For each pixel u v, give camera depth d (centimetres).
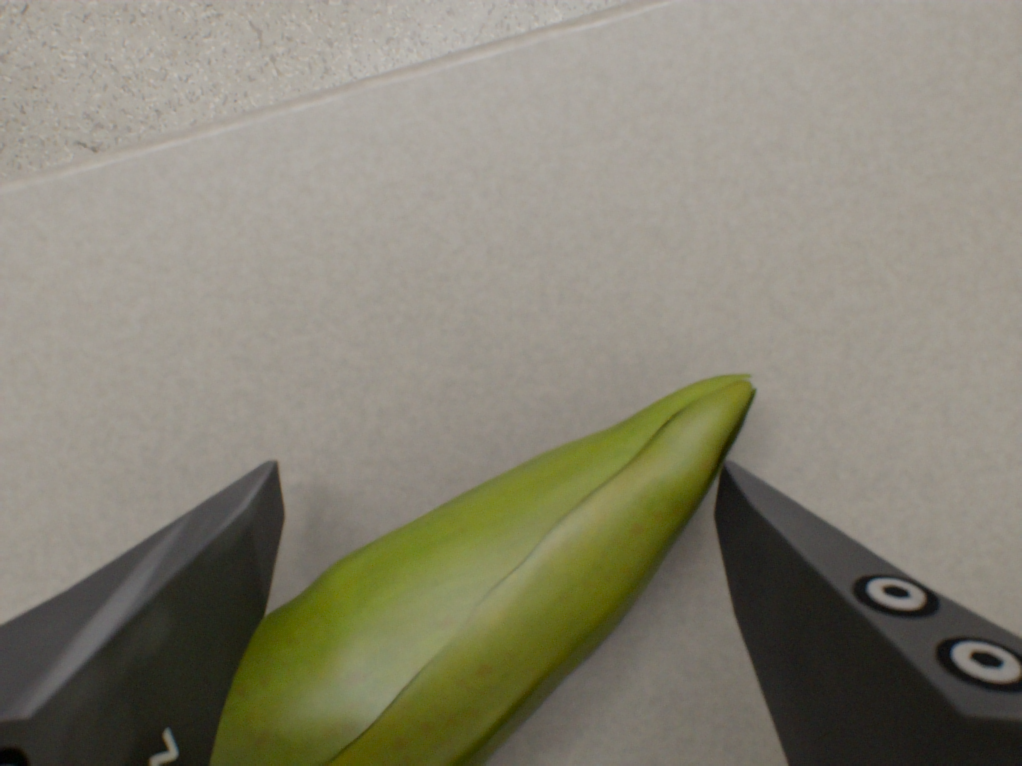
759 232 13.0
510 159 12.8
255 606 11.4
